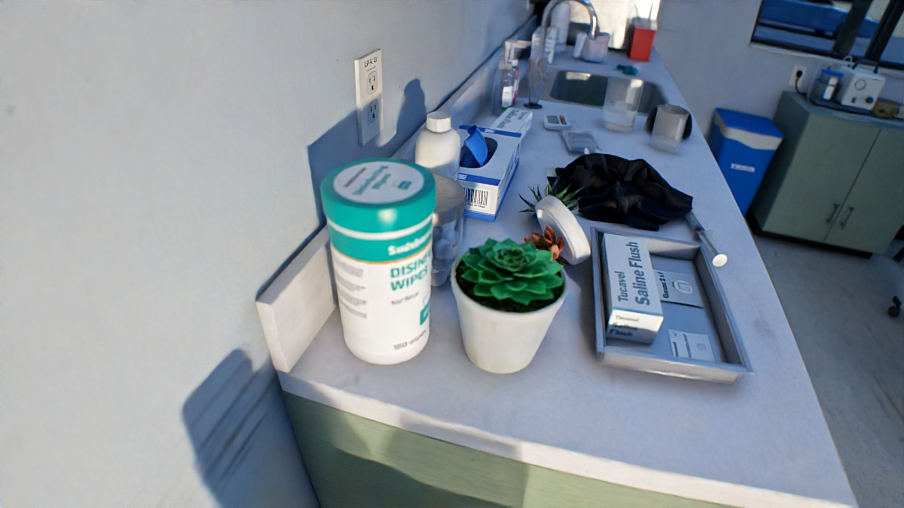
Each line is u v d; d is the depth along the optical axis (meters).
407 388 0.484
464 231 0.734
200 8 0.306
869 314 1.912
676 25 2.328
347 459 0.563
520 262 0.452
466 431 0.451
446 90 0.973
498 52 1.374
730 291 0.626
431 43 0.819
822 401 1.514
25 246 0.217
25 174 0.210
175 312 0.346
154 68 0.281
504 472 0.474
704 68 2.399
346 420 0.508
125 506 0.311
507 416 0.458
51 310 0.238
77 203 0.246
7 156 0.199
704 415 0.455
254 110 0.395
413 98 0.788
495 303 0.456
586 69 1.664
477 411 0.462
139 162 0.287
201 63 0.321
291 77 0.438
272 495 0.549
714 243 0.727
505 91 1.136
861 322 1.867
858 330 1.824
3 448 0.216
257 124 0.404
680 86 2.494
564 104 1.292
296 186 0.489
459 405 0.468
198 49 0.315
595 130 1.130
